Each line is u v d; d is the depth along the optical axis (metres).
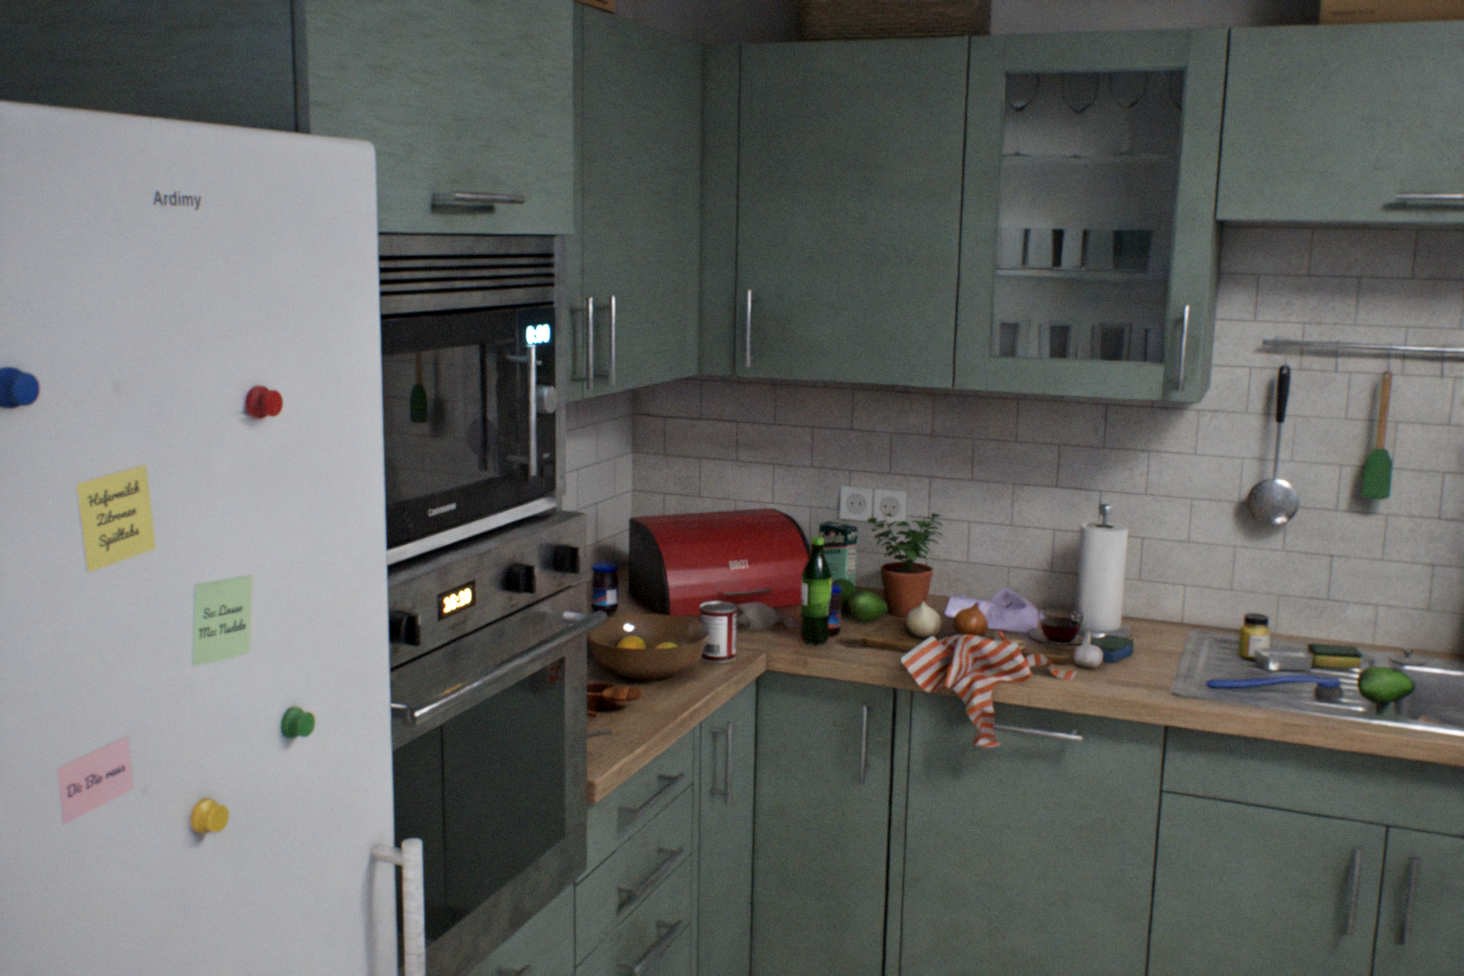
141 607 1.235
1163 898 2.762
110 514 1.193
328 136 1.430
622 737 2.433
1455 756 2.485
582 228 2.629
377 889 1.607
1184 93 2.737
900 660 2.904
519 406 1.988
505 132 1.893
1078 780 2.787
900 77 2.931
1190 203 2.762
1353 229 2.963
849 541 3.344
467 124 1.807
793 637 3.055
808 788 3.009
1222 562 3.172
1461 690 2.887
